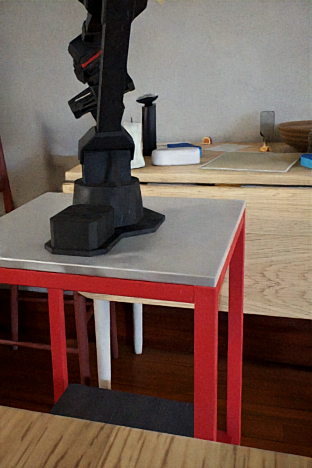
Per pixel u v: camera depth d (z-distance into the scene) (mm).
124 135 1010
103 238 934
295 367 1880
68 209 981
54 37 1924
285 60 1705
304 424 1587
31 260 895
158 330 2027
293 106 1727
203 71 1790
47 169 2046
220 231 997
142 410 1263
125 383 1836
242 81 1759
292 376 1828
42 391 1815
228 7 1723
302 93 1710
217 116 1808
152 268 834
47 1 1903
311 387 1762
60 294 1416
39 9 1919
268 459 123
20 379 1891
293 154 1497
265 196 1257
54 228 917
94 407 1283
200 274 801
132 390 1795
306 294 1277
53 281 889
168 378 1852
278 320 1882
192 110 1829
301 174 1259
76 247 910
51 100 1980
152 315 2021
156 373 1886
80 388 1362
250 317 1911
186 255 882
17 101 2023
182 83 1820
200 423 850
